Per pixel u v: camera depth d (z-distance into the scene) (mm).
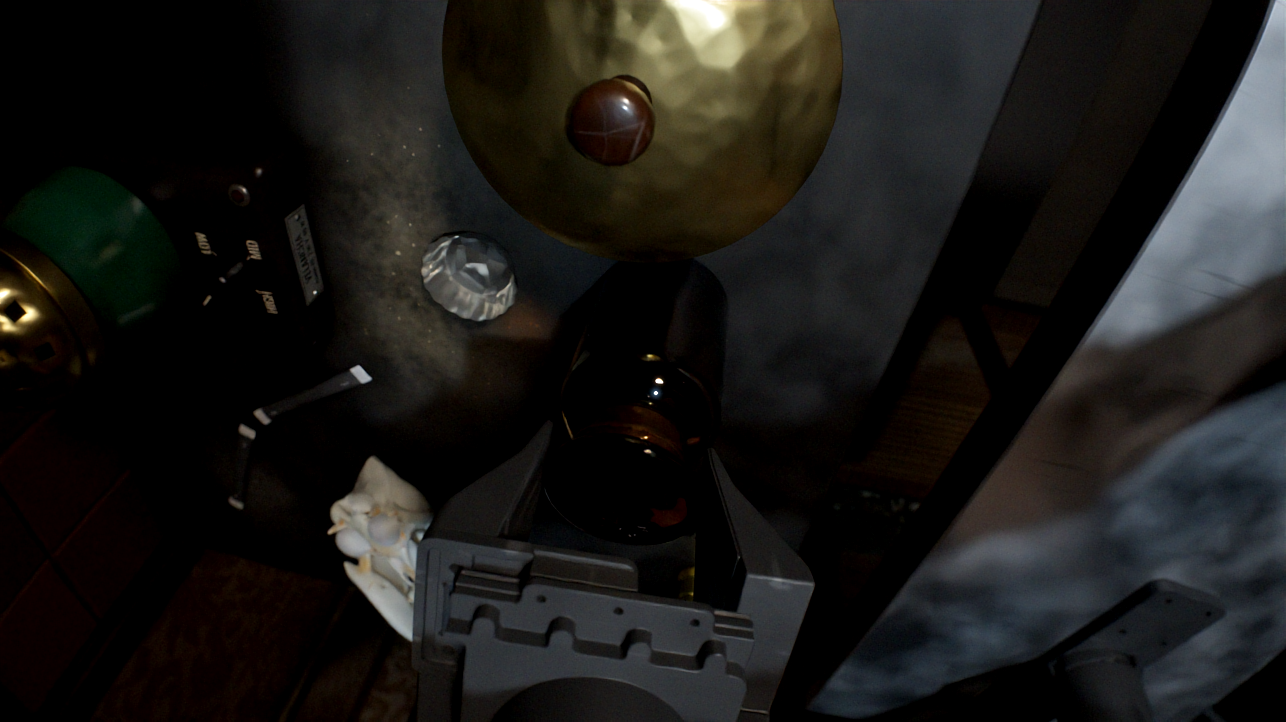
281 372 420
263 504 523
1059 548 372
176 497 543
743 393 370
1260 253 245
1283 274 248
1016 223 861
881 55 253
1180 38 935
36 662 434
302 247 328
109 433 493
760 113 195
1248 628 397
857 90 263
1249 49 203
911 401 1464
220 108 310
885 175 282
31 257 252
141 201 303
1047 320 322
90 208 284
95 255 282
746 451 398
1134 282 265
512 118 207
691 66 185
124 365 445
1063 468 334
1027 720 486
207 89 304
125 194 298
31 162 303
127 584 535
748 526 206
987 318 1306
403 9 270
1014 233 871
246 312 343
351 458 464
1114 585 386
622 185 212
